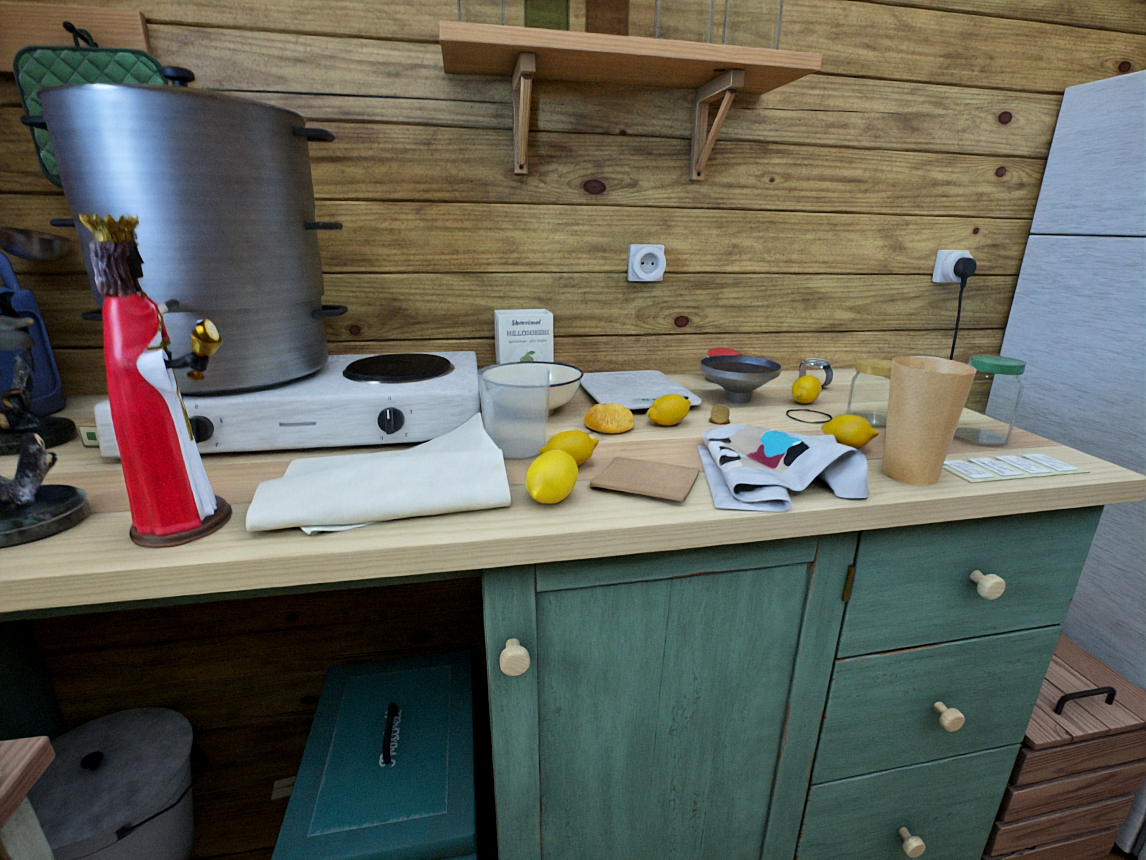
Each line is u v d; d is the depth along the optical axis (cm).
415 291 106.1
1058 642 116.8
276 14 88.7
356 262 102.5
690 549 67.0
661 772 79.0
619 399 97.1
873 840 93.7
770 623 74.1
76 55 81.5
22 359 77.0
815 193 115.4
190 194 65.4
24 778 47.0
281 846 83.0
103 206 64.7
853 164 115.1
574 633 68.3
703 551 67.4
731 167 110.4
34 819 50.3
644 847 83.5
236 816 121.2
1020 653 85.8
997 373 81.1
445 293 107.3
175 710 123.8
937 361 72.6
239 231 69.4
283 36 89.7
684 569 67.7
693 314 118.5
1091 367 115.3
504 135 100.7
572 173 105.0
